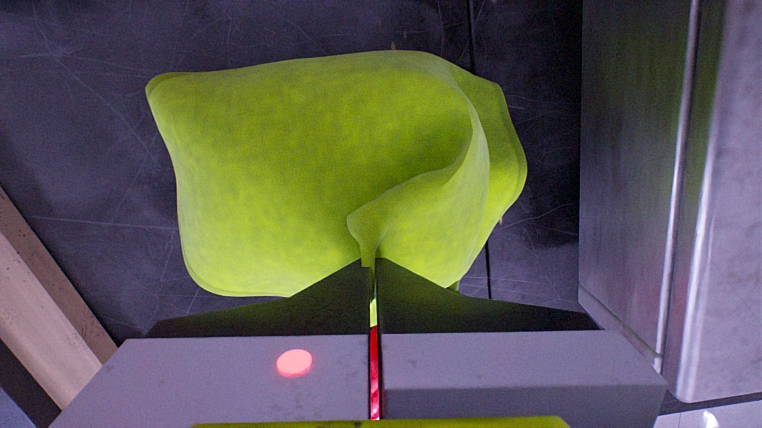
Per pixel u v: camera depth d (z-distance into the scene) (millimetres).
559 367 53
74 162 193
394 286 88
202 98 123
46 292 197
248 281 142
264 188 115
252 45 178
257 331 65
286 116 115
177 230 207
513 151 155
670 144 117
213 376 52
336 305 75
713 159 104
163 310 223
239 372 53
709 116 102
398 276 97
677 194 119
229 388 50
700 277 116
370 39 179
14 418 202
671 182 119
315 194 115
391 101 113
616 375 52
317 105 115
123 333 227
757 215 109
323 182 115
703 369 126
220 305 223
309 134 114
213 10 173
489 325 66
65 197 199
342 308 73
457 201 117
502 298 228
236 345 58
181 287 218
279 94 118
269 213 118
